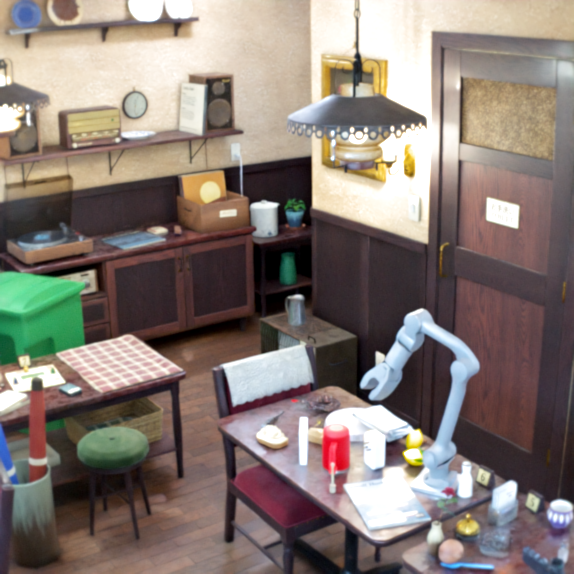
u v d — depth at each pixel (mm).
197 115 5887
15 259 5489
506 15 3750
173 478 4443
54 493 4299
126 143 5640
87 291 5598
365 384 3106
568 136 3602
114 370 4287
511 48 3751
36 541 3668
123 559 3781
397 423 3380
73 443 4433
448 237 4327
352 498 3025
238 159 6468
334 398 3751
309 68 6620
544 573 2515
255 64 6360
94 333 5641
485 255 4145
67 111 5463
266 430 3426
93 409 4085
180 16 5887
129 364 4354
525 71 3726
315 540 3911
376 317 4910
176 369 4276
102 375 4232
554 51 3560
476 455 4428
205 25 6067
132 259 5670
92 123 5503
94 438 3900
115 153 5937
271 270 6864
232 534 3892
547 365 3930
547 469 4031
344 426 3209
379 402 5013
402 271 4656
